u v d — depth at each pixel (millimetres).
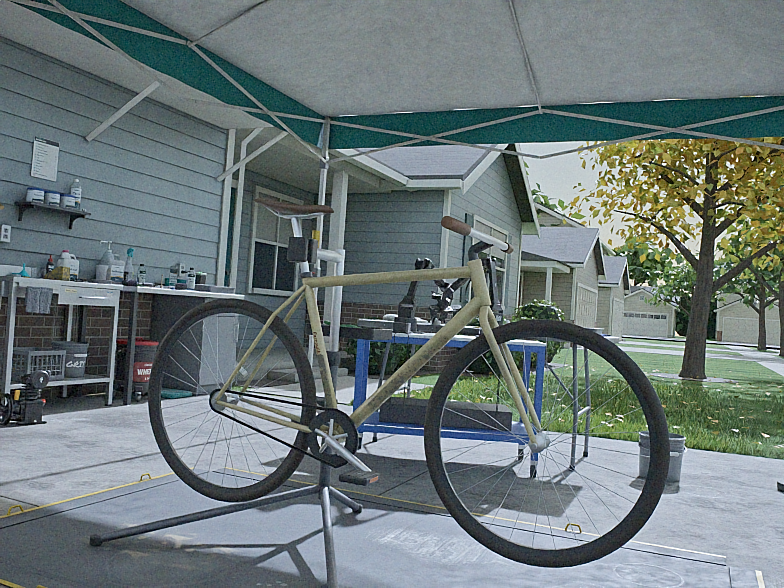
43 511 2498
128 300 5798
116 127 5585
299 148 8090
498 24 3697
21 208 4794
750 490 3644
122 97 5619
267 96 4304
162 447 2483
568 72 3936
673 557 2480
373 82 4422
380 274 2178
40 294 4349
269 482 2303
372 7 3707
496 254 12525
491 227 12083
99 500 2690
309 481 3260
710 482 3788
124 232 5726
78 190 5148
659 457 1831
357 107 4744
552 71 3952
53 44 4707
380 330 2578
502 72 4051
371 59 4213
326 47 3953
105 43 3064
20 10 4144
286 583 2029
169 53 3505
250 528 2506
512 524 2767
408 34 3941
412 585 2081
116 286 4984
